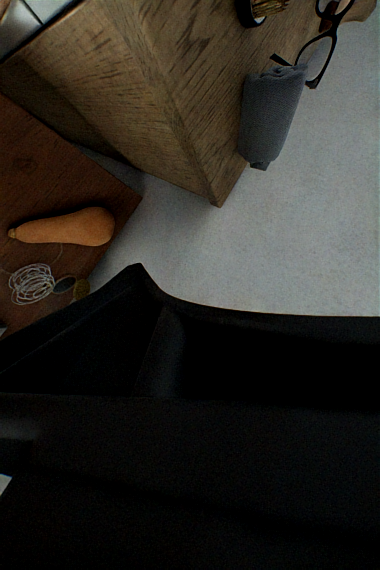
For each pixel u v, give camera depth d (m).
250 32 0.134
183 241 0.293
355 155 0.239
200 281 0.254
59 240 0.211
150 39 0.077
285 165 0.276
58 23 0.110
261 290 0.218
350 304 0.181
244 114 0.171
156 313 0.052
